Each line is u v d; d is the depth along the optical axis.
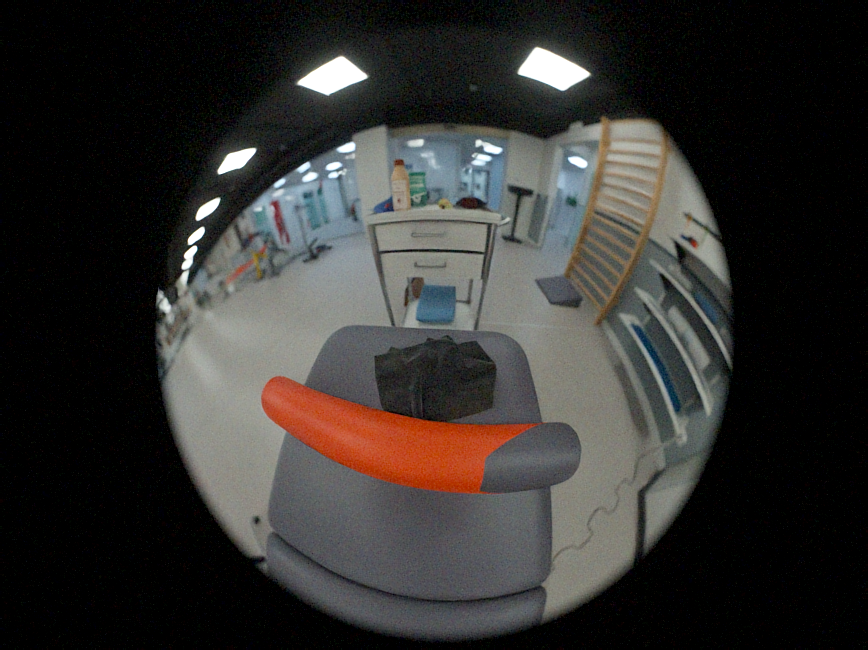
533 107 1.013
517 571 0.077
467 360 0.345
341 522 0.129
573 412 0.782
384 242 0.546
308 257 2.765
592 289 1.484
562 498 0.458
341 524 0.127
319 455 0.202
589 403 0.803
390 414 0.213
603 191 0.933
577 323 1.345
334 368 0.335
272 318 1.357
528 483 0.140
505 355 0.373
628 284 0.924
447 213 0.460
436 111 1.528
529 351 1.120
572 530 0.309
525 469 0.144
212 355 0.811
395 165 0.389
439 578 0.081
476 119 1.621
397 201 0.475
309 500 0.138
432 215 0.466
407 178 0.431
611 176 0.723
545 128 1.401
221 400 0.532
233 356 0.903
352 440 0.162
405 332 0.422
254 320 1.341
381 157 2.021
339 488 0.171
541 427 0.189
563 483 0.514
